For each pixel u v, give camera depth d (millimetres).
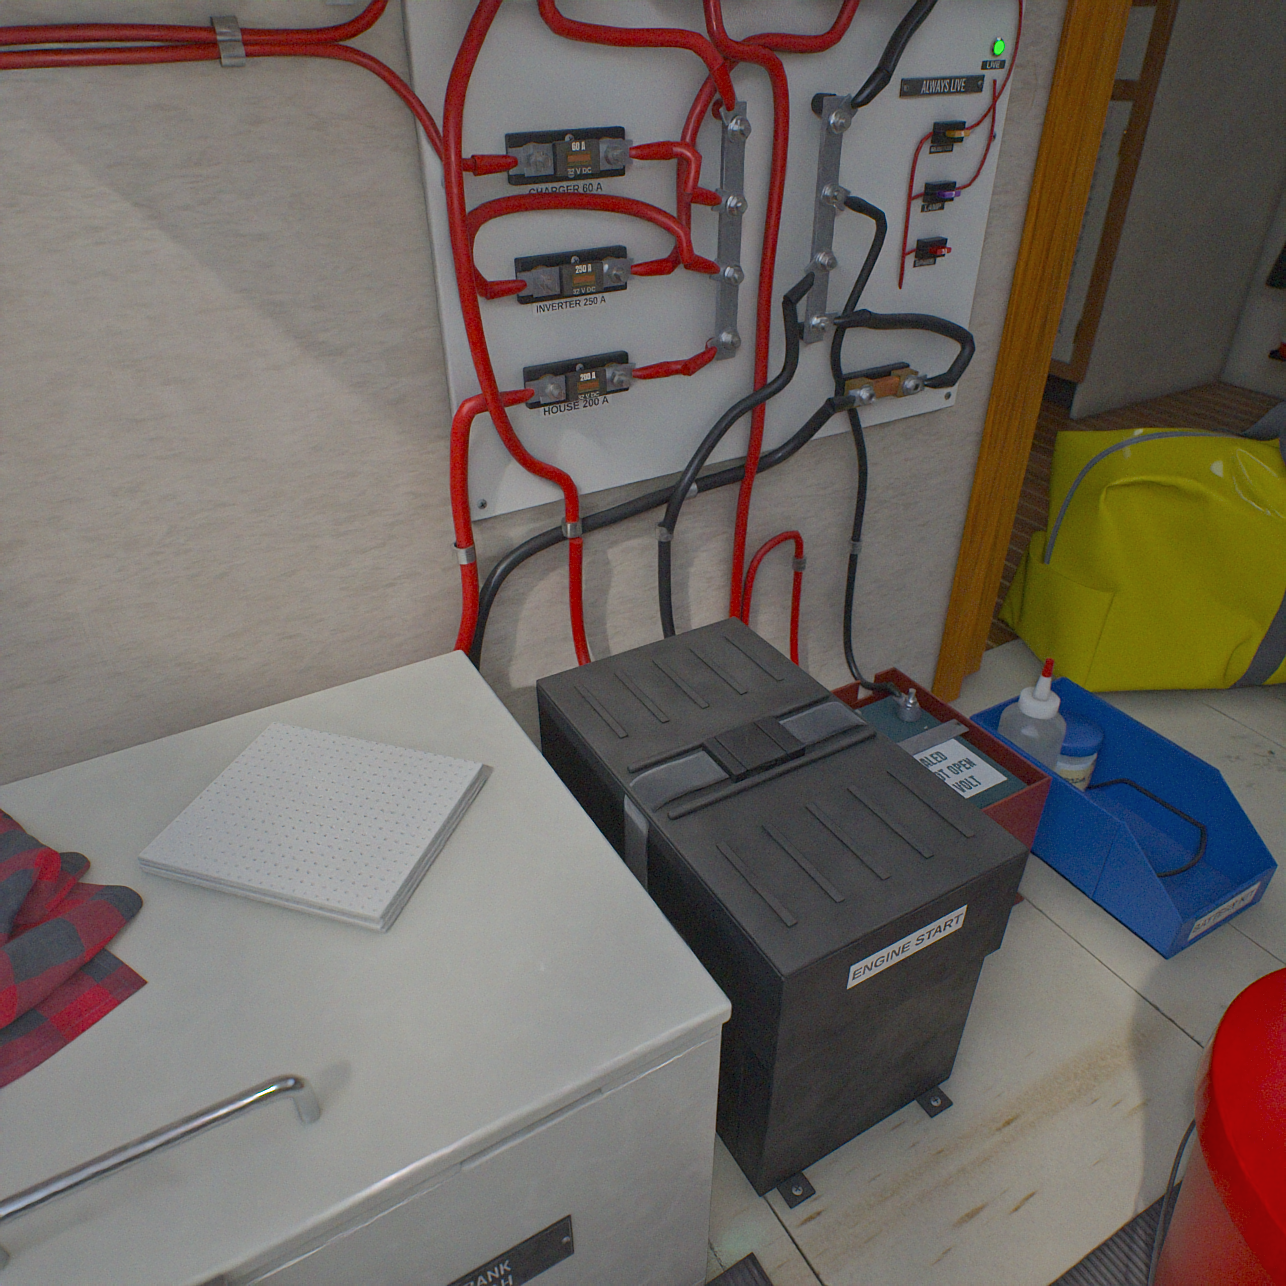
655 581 988
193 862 614
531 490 848
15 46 550
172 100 598
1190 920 962
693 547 992
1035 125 950
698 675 903
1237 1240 547
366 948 573
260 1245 435
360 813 650
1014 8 858
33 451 652
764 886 680
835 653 1193
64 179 590
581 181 738
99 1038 524
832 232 847
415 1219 490
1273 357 2270
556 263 750
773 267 846
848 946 645
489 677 940
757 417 919
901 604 1212
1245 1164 522
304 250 676
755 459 944
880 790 766
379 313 722
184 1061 512
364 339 726
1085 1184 798
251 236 656
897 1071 808
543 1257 575
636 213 757
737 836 725
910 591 1208
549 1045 518
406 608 856
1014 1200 788
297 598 800
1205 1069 583
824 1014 674
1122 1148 823
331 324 709
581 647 944
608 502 911
